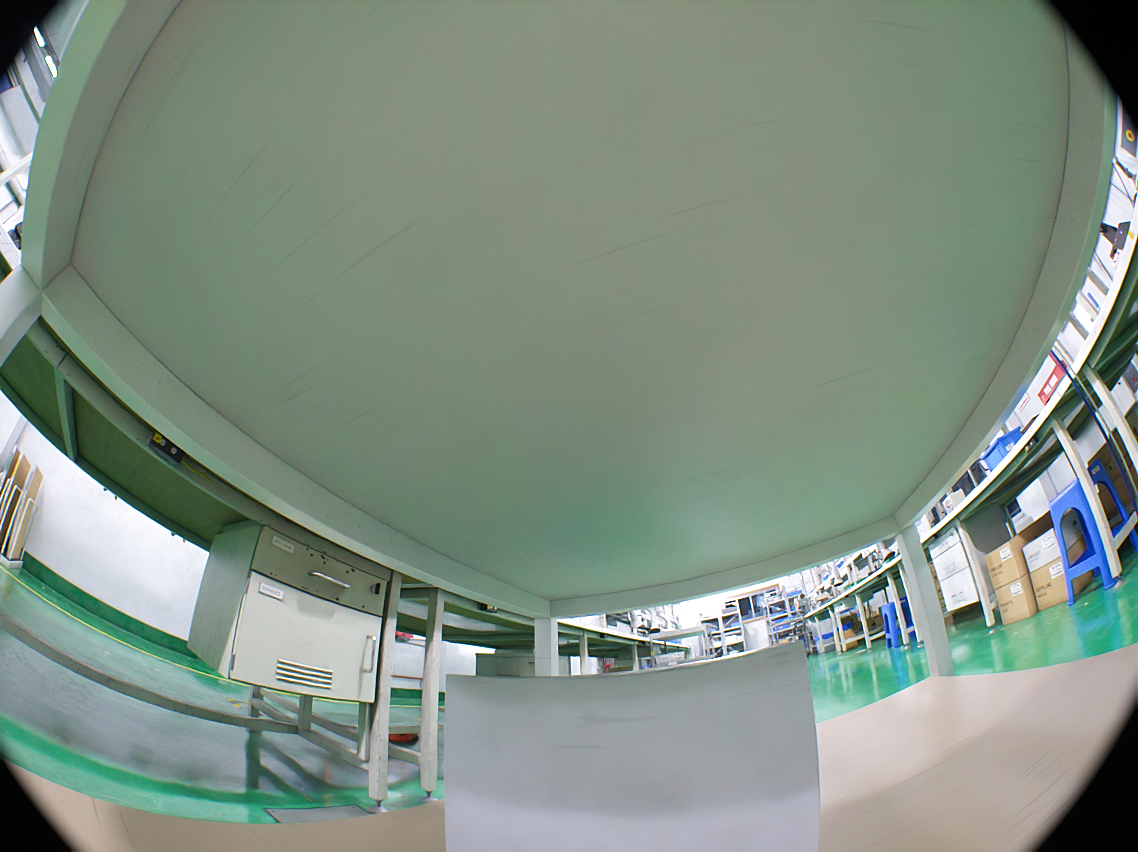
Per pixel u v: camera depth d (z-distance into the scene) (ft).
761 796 0.520
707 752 0.676
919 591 1.759
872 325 0.798
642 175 0.564
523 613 2.880
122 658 2.227
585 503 1.546
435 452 1.226
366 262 0.677
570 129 0.500
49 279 0.311
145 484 2.158
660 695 0.840
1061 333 4.118
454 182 0.567
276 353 0.845
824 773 0.860
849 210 0.558
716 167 0.539
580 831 0.620
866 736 1.039
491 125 0.489
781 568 2.491
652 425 1.136
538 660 2.857
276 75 0.330
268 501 1.224
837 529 2.240
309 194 0.537
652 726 0.788
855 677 5.313
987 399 1.002
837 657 10.254
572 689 0.946
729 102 0.436
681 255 0.693
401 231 0.633
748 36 0.328
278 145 0.441
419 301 0.767
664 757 0.713
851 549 2.273
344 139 0.468
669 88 0.431
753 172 0.536
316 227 0.596
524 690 0.994
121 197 0.362
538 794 0.742
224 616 1.792
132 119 0.236
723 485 1.481
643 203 0.608
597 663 31.643
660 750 0.731
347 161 0.503
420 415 1.072
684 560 2.333
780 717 0.654
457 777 0.841
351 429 1.119
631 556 2.168
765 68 0.370
